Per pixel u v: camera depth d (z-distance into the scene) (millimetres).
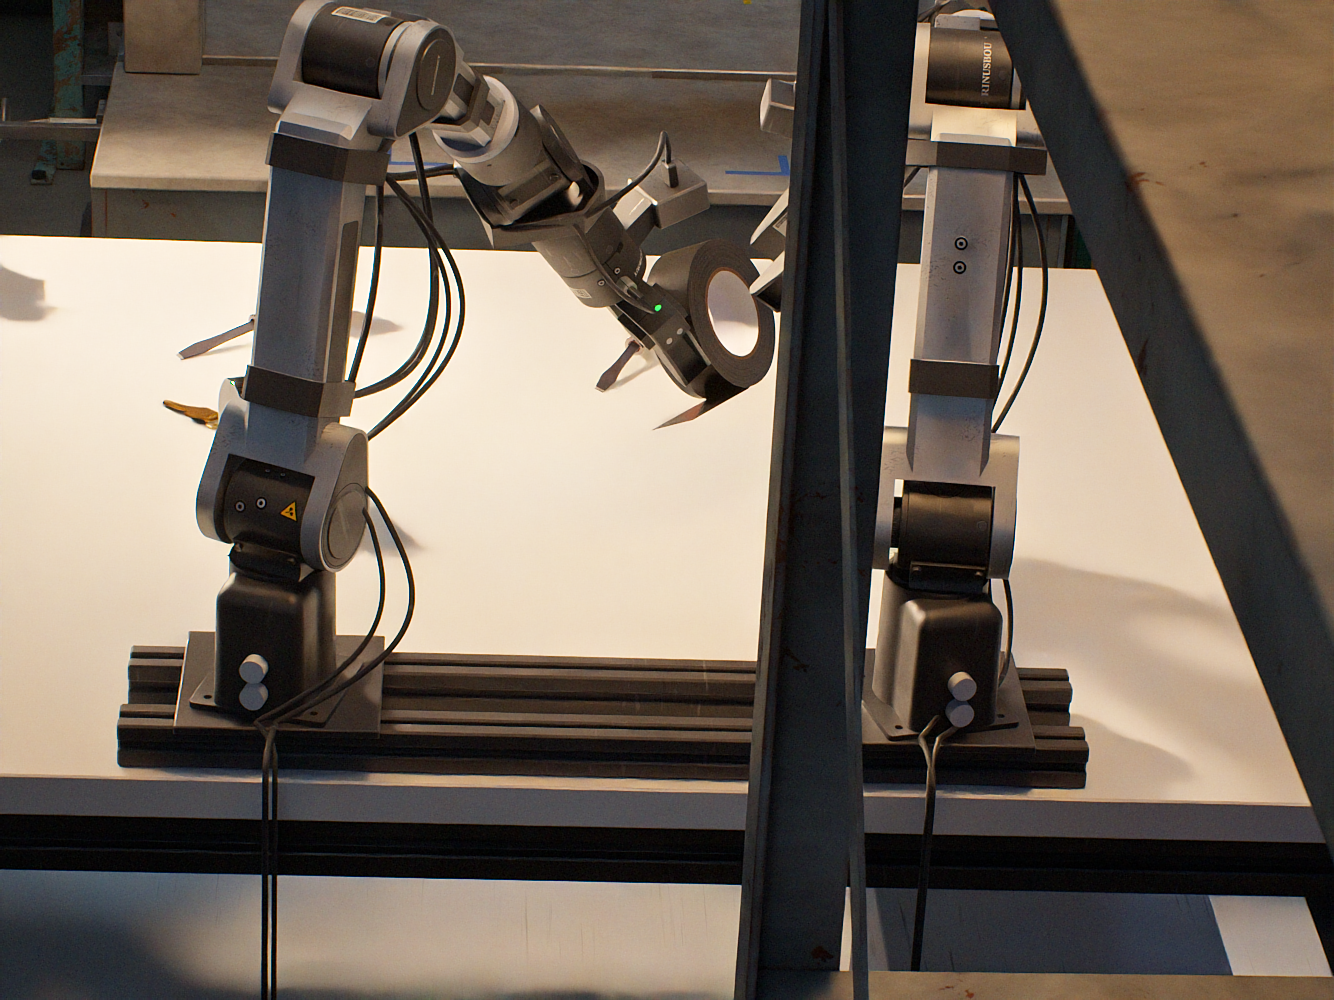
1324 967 3297
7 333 3012
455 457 2850
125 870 2444
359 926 3275
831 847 1449
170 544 2697
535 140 2540
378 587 2654
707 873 2465
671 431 2912
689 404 2959
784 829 1445
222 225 3326
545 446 2876
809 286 1347
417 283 3147
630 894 3345
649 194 2658
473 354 3023
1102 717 2540
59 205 5353
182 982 3183
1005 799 2439
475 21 3701
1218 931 2842
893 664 2441
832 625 1407
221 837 2449
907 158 2372
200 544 2699
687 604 2655
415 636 2592
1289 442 625
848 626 1139
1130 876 2480
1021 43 861
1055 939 2820
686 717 2448
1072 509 2825
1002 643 2628
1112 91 776
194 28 3501
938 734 2430
